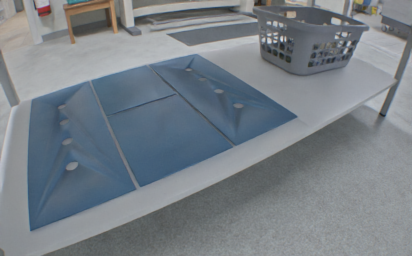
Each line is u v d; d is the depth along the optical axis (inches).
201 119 24.87
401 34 122.69
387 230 22.37
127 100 28.01
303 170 30.89
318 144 35.07
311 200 26.92
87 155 20.49
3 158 20.13
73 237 14.41
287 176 30.14
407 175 28.89
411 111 43.69
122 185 17.93
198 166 20.08
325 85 32.47
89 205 16.28
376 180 28.69
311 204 26.46
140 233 23.82
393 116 41.76
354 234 22.67
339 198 26.85
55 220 15.00
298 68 33.28
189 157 20.48
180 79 32.27
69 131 23.27
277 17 30.75
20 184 17.70
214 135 22.82
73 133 23.00
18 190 17.15
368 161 31.75
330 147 34.47
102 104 27.39
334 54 37.04
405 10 97.48
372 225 23.24
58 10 82.82
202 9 117.71
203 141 22.13
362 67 39.67
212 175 19.28
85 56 66.77
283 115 25.54
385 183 28.11
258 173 30.68
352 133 37.22
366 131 37.66
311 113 26.50
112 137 23.03
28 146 21.26
